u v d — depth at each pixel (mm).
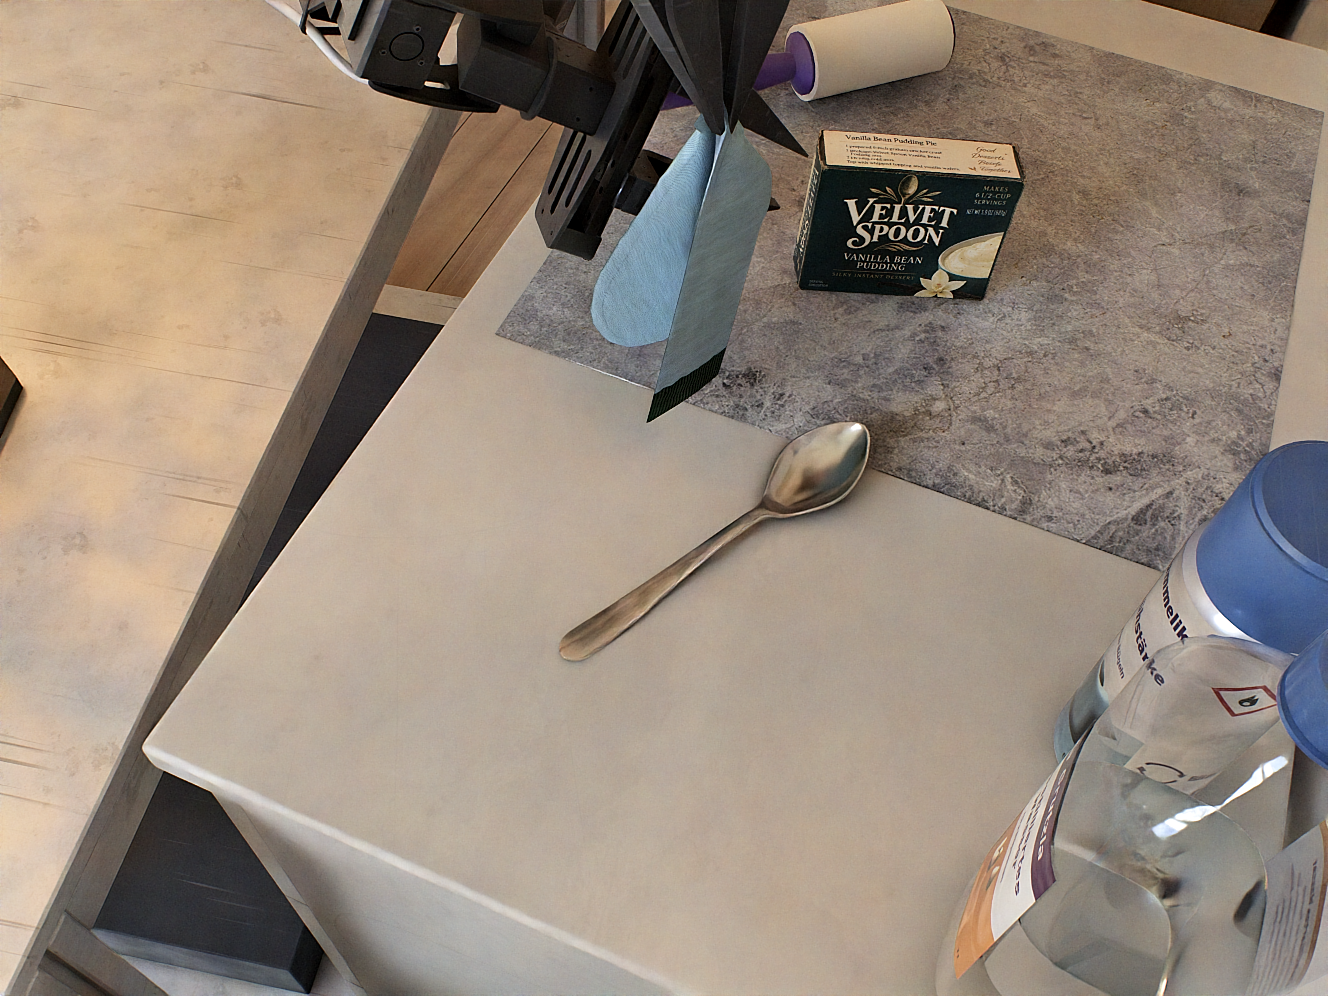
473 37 565
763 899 510
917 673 573
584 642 569
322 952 1245
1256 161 798
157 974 1231
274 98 822
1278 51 871
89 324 701
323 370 722
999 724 561
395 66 552
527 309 690
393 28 534
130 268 727
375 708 549
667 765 541
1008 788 543
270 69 839
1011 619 593
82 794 545
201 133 798
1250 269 740
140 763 580
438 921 602
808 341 688
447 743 541
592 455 636
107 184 767
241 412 671
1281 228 762
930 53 799
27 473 640
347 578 586
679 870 515
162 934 1157
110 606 599
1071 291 721
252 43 854
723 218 550
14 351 687
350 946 762
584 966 553
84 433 657
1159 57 859
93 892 558
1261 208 772
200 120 806
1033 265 732
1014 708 566
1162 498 638
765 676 568
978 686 571
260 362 691
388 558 594
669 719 553
